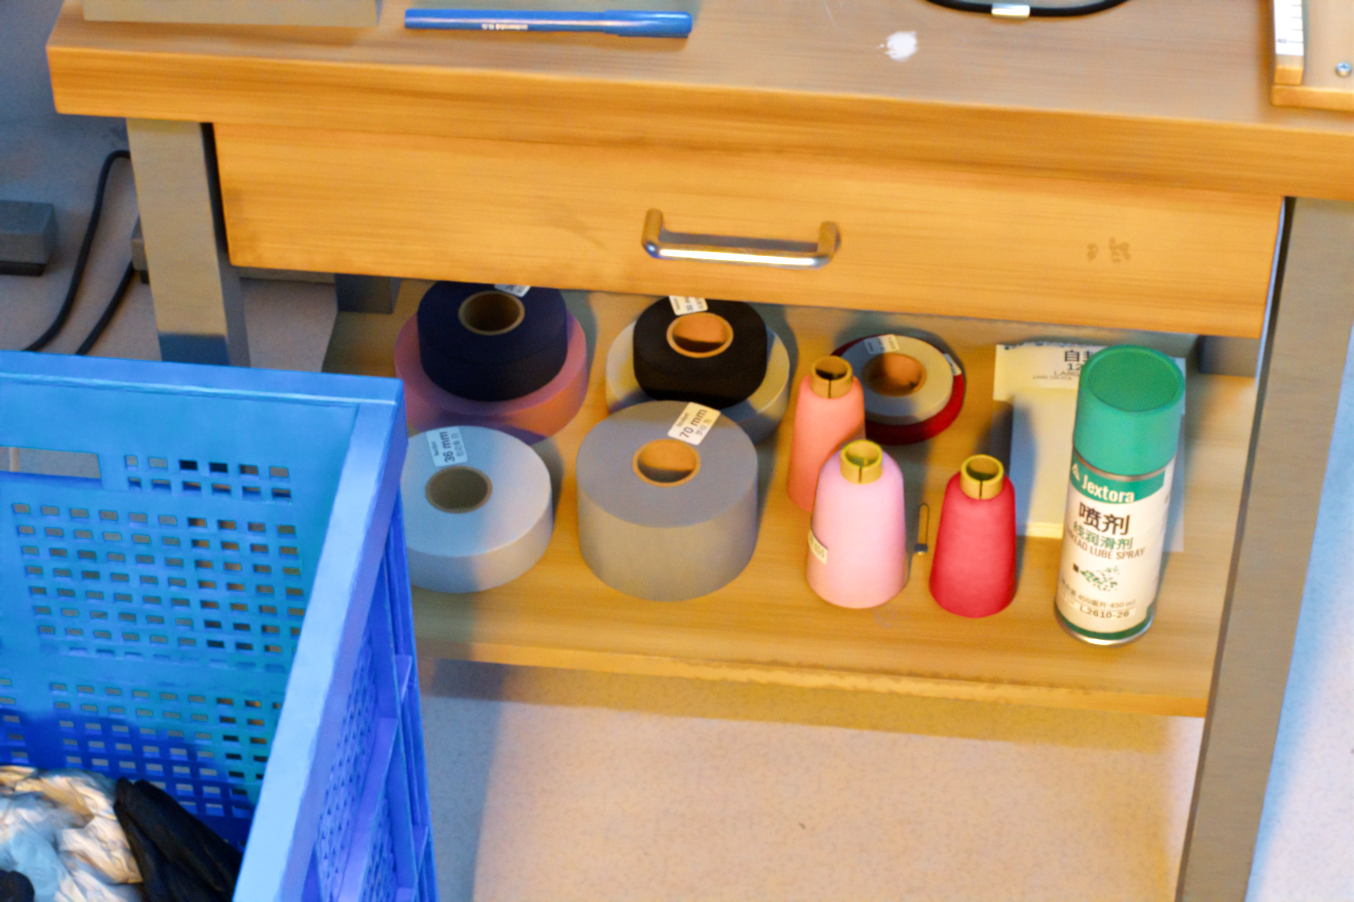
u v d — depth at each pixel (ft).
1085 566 6.932
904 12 5.610
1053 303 5.816
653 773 7.607
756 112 5.498
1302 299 5.737
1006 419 7.558
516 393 7.427
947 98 5.449
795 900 7.351
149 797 6.159
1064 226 5.691
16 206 8.771
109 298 8.736
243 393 5.807
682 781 7.590
